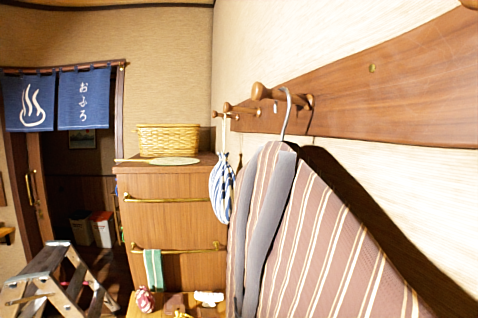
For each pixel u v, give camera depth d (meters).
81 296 1.546
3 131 1.087
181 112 1.332
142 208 0.734
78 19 1.100
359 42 0.170
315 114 0.234
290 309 0.144
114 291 1.716
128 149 1.298
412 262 0.120
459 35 0.085
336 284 0.112
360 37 0.167
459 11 0.086
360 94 0.160
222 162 0.584
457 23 0.086
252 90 0.225
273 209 0.195
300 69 0.291
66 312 0.936
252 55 0.508
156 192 0.736
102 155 2.733
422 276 0.113
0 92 1.055
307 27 0.258
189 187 0.756
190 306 0.710
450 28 0.088
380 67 0.134
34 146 1.266
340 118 0.191
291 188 0.183
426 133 0.102
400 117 0.121
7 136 1.096
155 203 0.740
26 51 1.060
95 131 2.654
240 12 0.602
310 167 0.195
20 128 1.087
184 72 1.300
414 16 0.116
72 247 1.260
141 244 0.749
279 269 0.176
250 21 0.508
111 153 2.756
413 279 0.118
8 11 1.014
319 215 0.145
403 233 0.130
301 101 0.234
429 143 0.100
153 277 0.710
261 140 0.467
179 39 1.262
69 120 1.141
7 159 1.114
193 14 1.251
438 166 0.107
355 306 0.096
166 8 1.210
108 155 2.751
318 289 0.124
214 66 1.198
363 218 0.178
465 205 0.094
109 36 1.166
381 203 0.157
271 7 0.369
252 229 0.242
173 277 0.791
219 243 0.806
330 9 0.203
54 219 2.668
